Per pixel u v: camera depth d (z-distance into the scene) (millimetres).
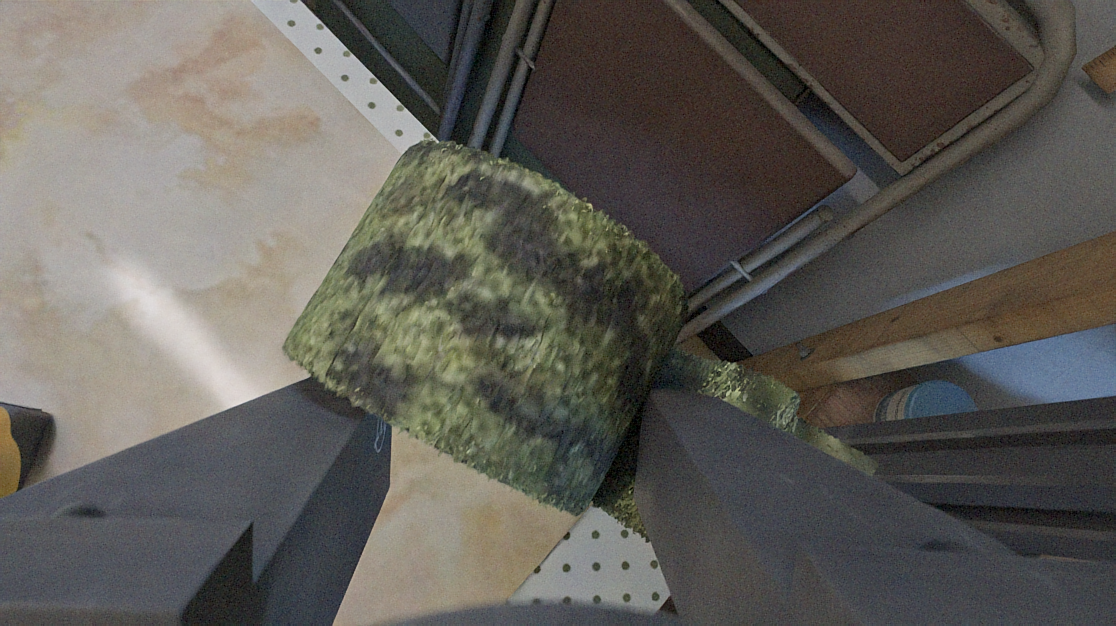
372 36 1070
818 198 646
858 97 567
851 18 530
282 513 73
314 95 355
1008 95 495
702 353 1293
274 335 321
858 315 908
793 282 965
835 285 900
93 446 294
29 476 287
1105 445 157
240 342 317
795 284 965
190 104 340
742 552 76
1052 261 594
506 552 319
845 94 573
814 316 984
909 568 60
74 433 294
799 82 613
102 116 329
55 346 301
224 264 324
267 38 357
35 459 289
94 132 327
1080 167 560
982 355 790
